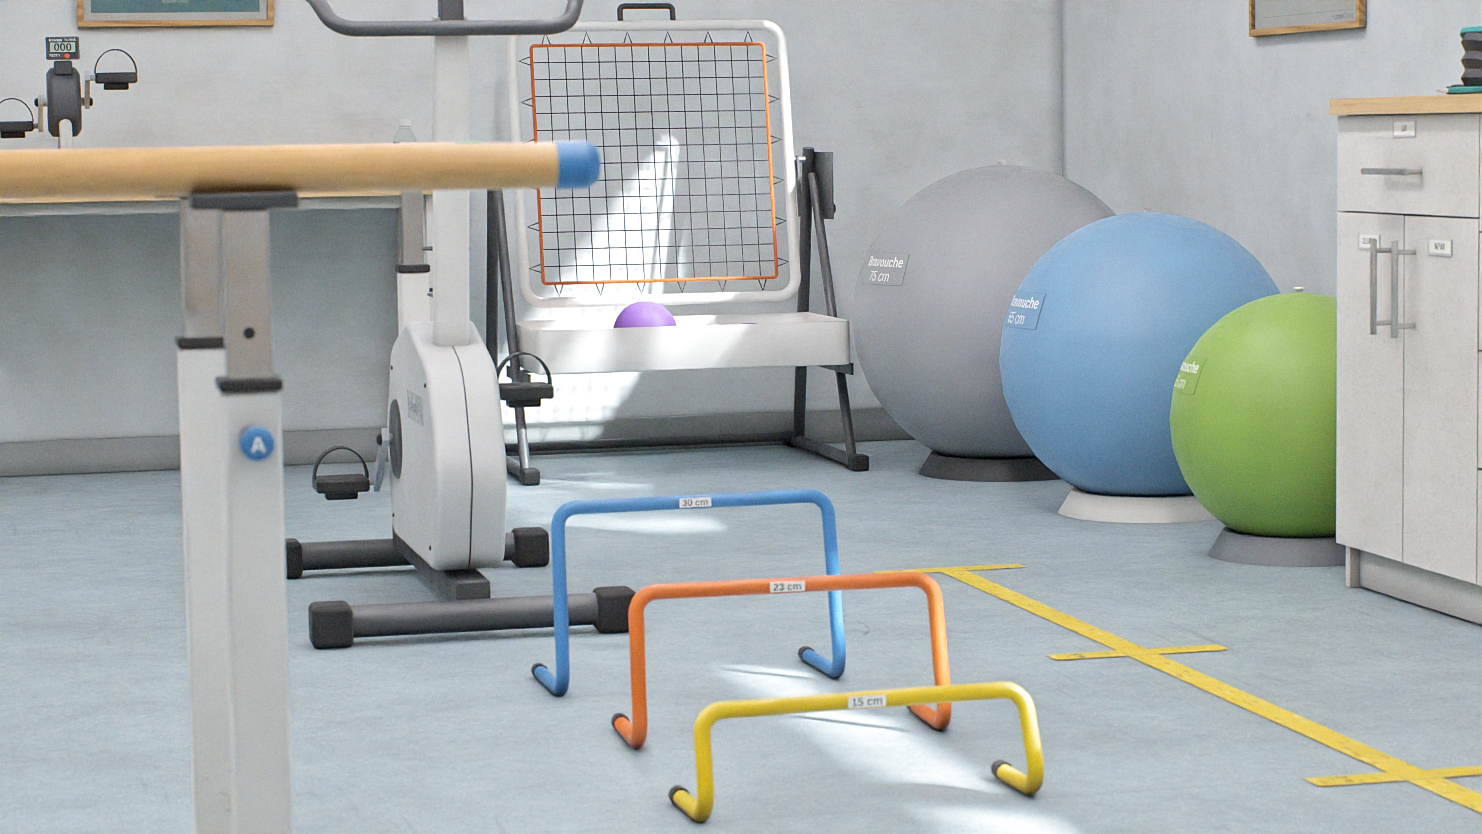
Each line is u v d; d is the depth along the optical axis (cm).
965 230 727.2
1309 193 690.5
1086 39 825.7
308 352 802.1
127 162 283.8
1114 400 646.0
